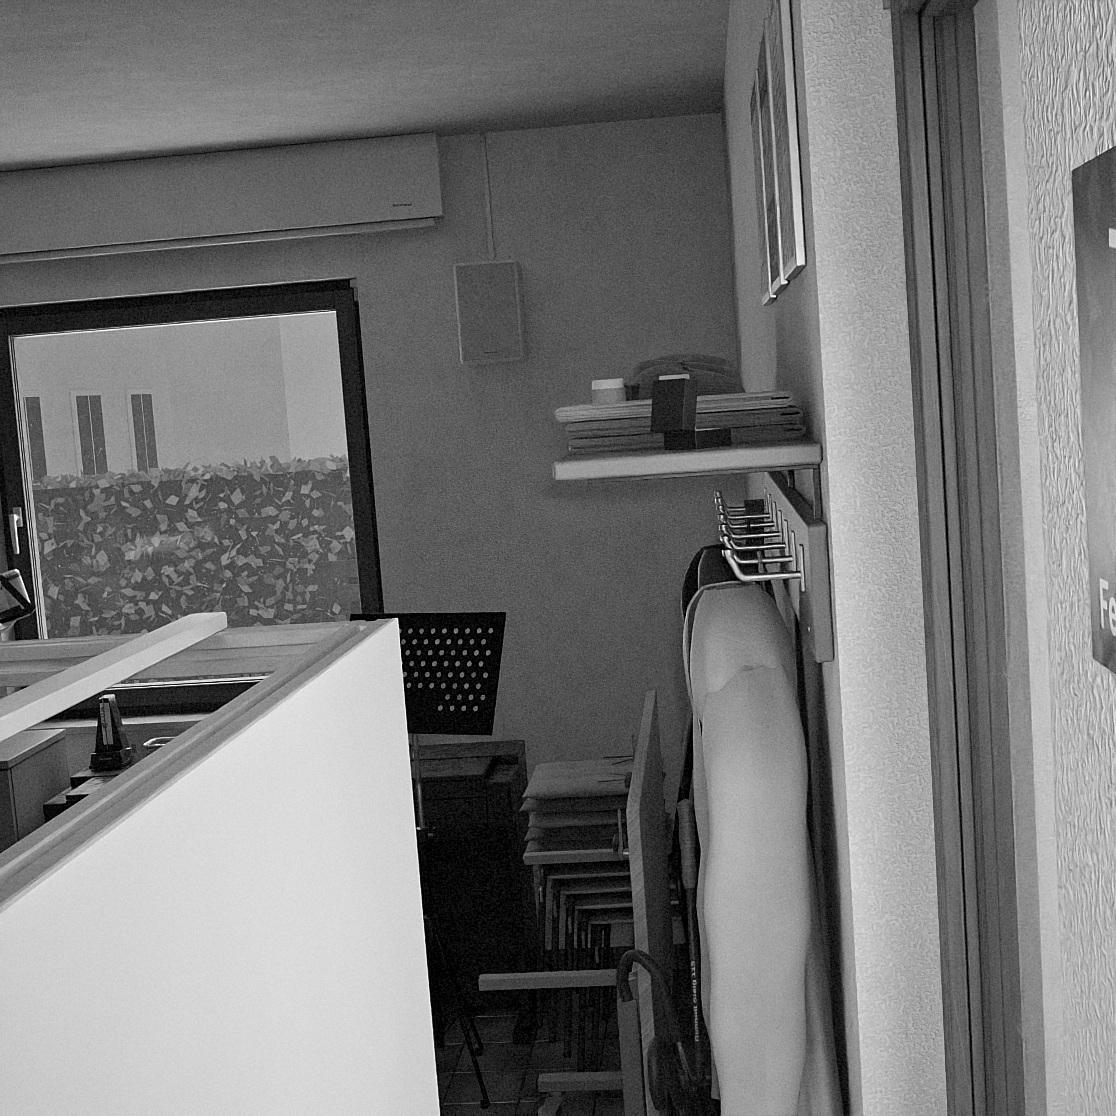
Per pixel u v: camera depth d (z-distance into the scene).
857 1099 1.726
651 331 5.046
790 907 1.762
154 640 1.424
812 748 2.184
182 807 0.938
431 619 4.455
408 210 4.955
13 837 4.736
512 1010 4.999
